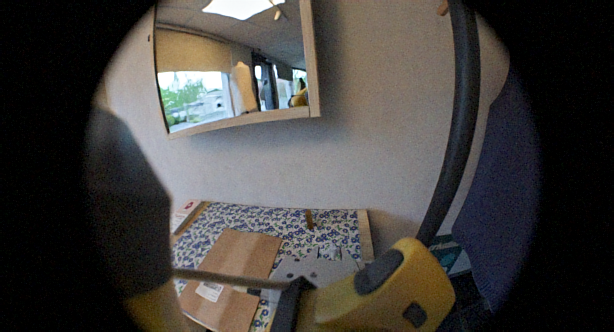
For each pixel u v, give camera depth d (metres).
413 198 0.497
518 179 0.157
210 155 0.525
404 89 0.342
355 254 0.378
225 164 0.535
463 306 0.548
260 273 0.339
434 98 0.334
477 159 0.382
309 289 0.095
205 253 0.391
